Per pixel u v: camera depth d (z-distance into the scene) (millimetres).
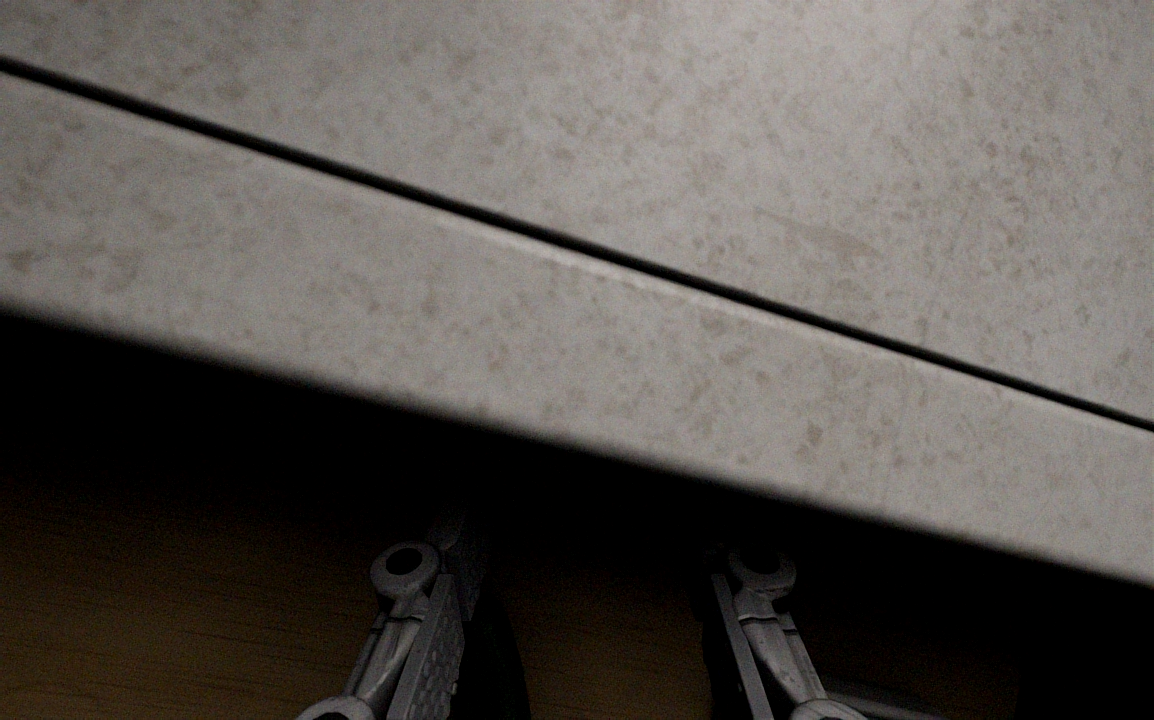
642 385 78
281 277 69
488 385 73
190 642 275
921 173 89
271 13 70
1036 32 96
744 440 81
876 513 85
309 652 286
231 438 283
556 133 77
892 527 88
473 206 74
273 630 283
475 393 73
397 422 300
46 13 65
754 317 82
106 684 266
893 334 87
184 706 272
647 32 81
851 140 87
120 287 65
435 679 109
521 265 75
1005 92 94
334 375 70
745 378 81
